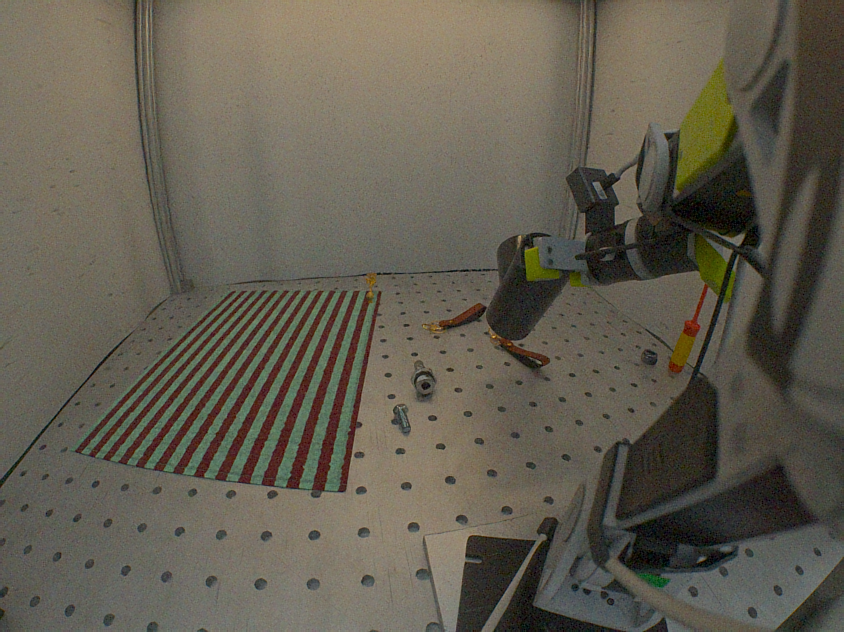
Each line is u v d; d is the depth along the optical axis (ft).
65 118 1.213
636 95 1.965
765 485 0.175
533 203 2.975
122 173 1.860
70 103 1.224
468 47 2.286
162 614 0.620
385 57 2.243
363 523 1.013
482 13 2.153
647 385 1.664
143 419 1.304
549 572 0.596
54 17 0.902
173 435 1.252
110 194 1.726
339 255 2.915
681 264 0.717
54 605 0.514
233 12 1.830
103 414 1.282
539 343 2.063
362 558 0.899
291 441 1.311
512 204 2.968
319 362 1.825
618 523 0.401
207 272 2.729
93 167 1.530
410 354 1.936
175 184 2.337
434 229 2.972
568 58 2.409
